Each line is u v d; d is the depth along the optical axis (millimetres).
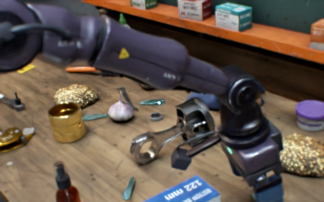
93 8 1676
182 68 480
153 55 461
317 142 764
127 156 859
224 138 576
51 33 402
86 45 426
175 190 650
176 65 474
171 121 959
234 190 732
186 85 505
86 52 429
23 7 384
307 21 923
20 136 940
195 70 497
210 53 1200
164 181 776
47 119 1036
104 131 955
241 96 522
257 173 569
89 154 881
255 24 1031
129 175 803
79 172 830
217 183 754
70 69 1267
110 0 1401
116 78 1201
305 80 982
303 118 855
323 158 731
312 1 894
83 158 871
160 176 790
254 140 555
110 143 909
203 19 1097
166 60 467
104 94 1120
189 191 645
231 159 619
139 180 787
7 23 364
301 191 711
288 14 953
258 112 554
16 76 1301
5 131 962
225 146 618
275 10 977
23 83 1247
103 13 1573
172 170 801
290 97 991
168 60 468
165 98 1060
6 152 925
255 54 1070
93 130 965
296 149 749
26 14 384
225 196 722
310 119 841
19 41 379
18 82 1259
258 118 557
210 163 807
